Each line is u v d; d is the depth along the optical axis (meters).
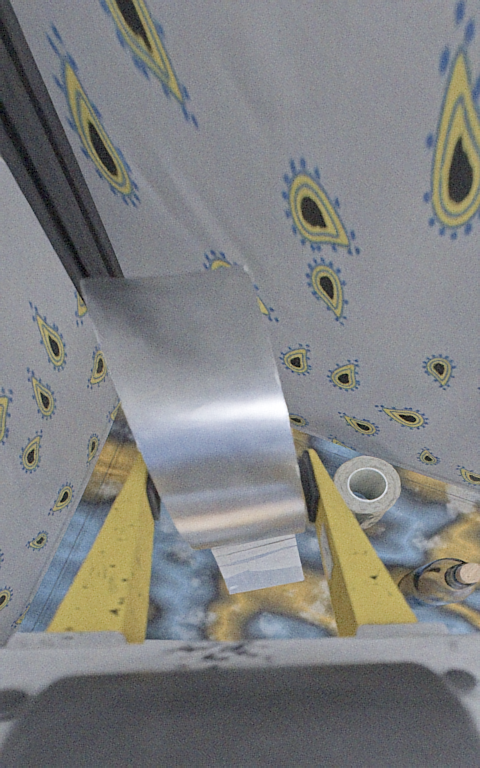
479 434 0.332
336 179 0.226
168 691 0.058
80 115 0.257
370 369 0.301
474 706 0.082
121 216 0.280
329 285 0.259
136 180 0.263
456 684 0.082
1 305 0.262
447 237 0.227
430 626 0.116
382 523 0.407
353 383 0.318
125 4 0.227
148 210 0.270
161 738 0.051
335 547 0.140
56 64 0.250
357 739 0.053
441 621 0.414
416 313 0.257
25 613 0.375
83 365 0.325
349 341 0.285
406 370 0.293
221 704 0.056
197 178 0.249
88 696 0.057
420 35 0.199
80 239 0.276
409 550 0.410
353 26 0.203
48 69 0.253
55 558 0.378
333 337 0.286
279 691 0.058
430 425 0.337
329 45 0.207
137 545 0.135
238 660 0.084
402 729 0.054
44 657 0.081
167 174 0.254
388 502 0.356
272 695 0.057
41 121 0.259
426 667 0.067
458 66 0.200
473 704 0.082
